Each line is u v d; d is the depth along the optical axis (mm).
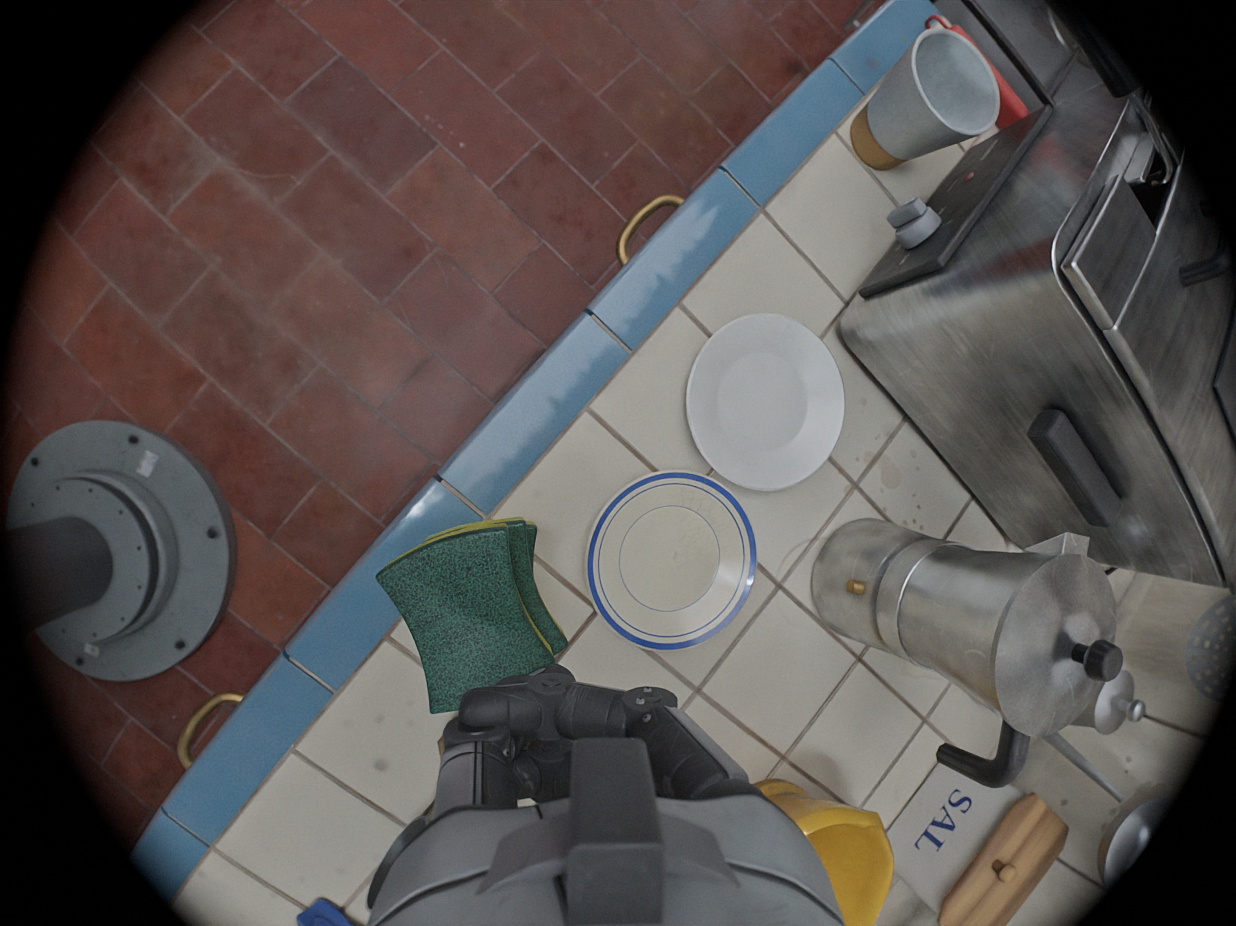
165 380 1042
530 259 1220
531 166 1212
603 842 75
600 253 1258
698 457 398
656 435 389
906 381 389
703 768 131
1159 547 317
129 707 1035
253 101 1056
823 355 403
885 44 428
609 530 370
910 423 443
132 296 1015
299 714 336
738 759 416
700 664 404
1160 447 262
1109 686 359
